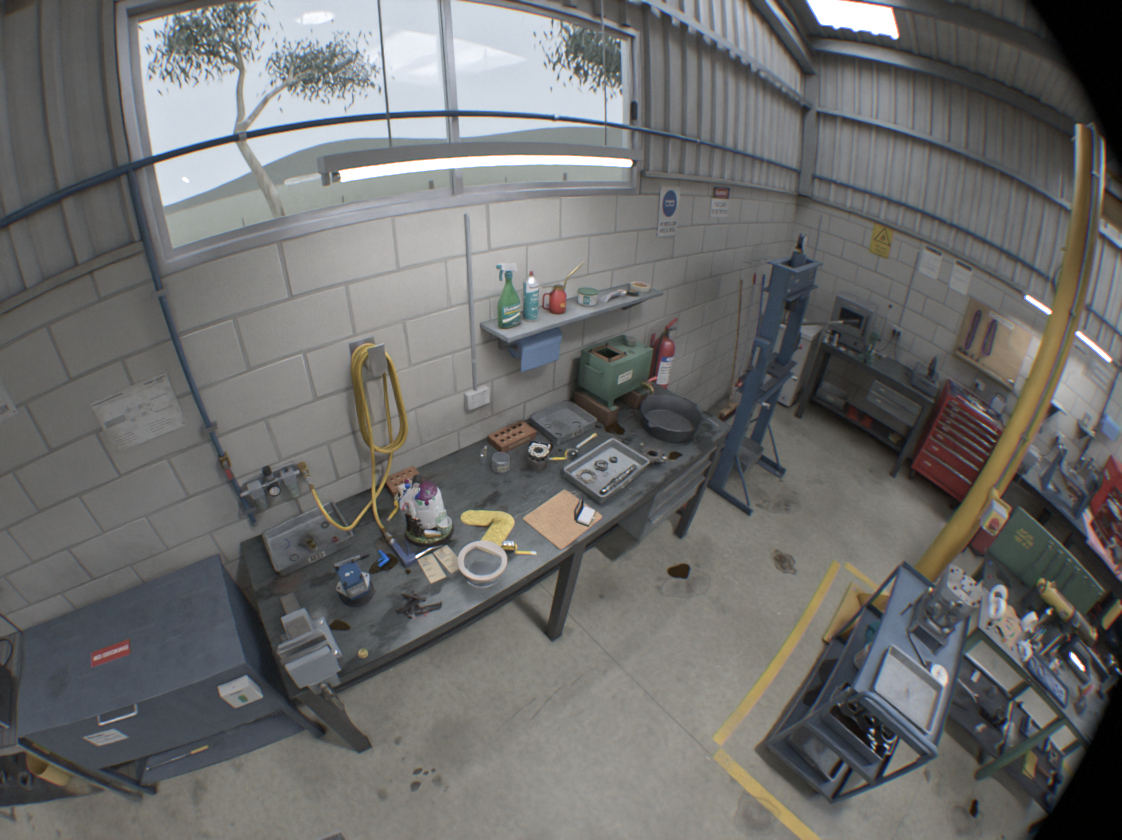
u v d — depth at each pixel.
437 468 1.966
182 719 1.128
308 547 1.586
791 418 3.508
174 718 1.104
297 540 1.639
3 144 0.554
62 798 0.946
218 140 0.930
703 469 2.124
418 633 1.297
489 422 2.118
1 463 0.926
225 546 1.617
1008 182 0.995
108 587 1.359
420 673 1.993
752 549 2.387
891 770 0.918
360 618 1.348
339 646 1.259
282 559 1.559
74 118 0.672
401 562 1.542
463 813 1.379
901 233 2.250
